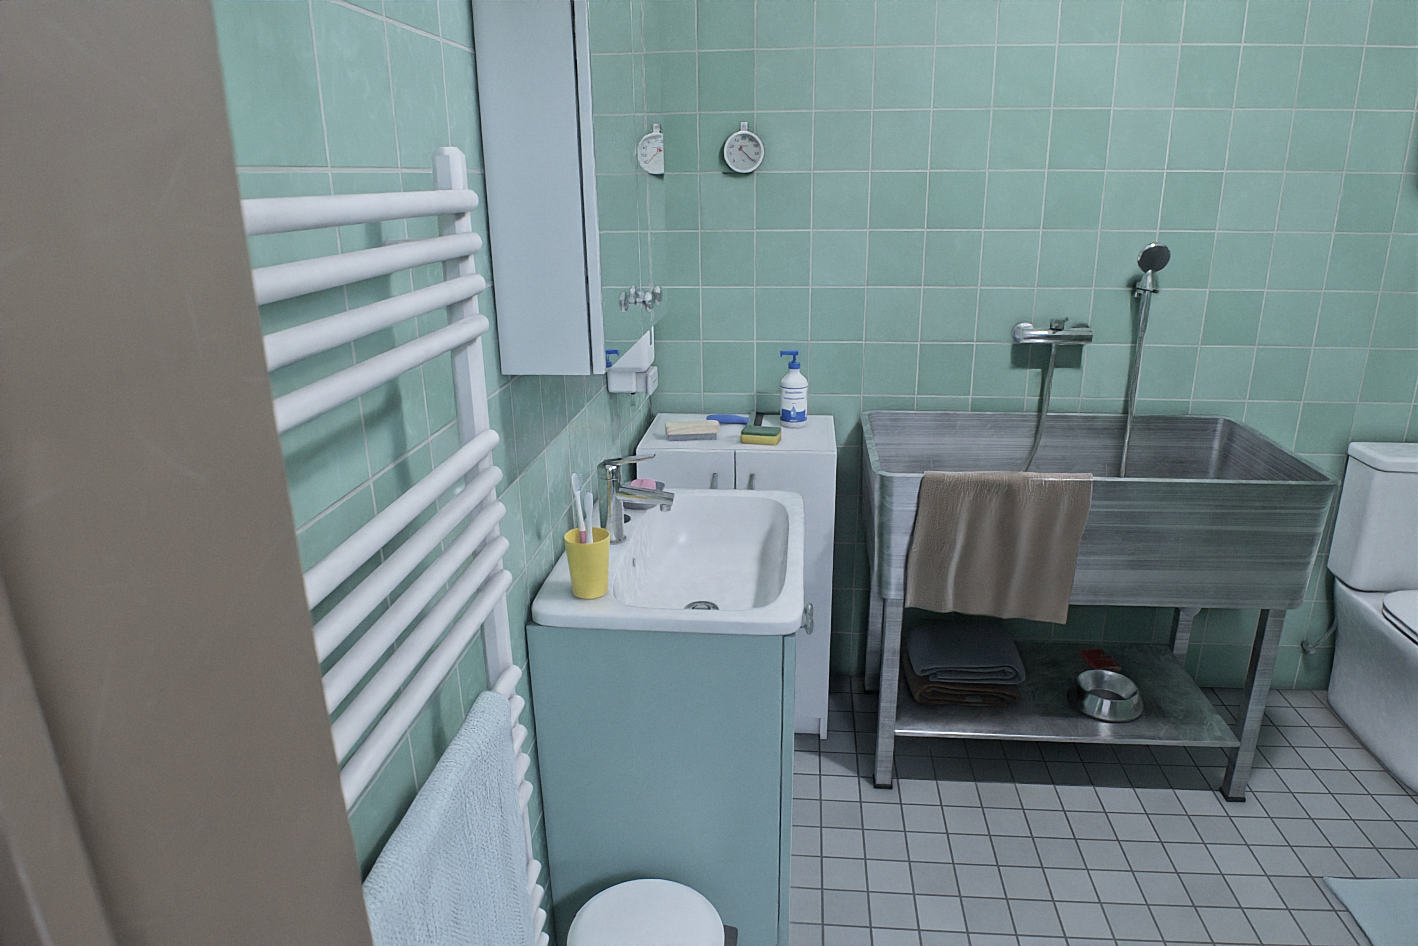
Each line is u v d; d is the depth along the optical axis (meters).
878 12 2.173
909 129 2.253
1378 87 2.105
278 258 0.723
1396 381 2.322
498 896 0.971
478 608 0.932
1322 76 2.112
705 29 2.226
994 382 2.436
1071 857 2.004
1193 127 2.181
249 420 0.256
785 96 2.258
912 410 2.485
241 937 0.254
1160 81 2.156
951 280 2.362
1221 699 2.597
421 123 0.989
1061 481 1.902
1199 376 2.374
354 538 0.676
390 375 0.712
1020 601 2.004
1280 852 1.993
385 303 0.709
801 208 2.342
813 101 2.255
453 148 0.872
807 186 2.323
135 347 0.210
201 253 0.233
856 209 2.329
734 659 1.390
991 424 2.439
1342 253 2.236
